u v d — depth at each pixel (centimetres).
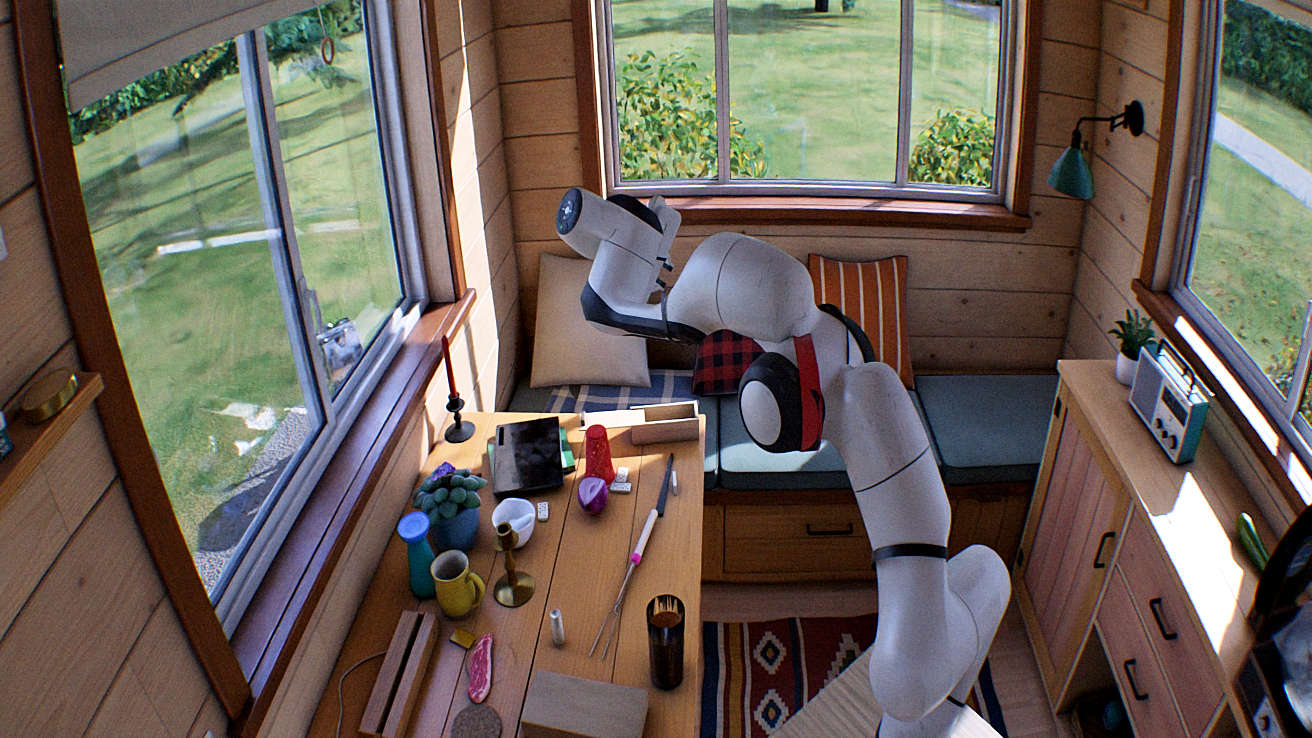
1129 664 131.2
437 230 191.4
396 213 185.4
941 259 243.4
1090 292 224.5
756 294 87.9
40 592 54.8
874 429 77.7
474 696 119.3
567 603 138.0
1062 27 199.9
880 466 77.4
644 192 256.6
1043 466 194.0
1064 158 171.4
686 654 126.2
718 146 248.4
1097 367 176.9
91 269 64.2
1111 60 192.3
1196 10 140.5
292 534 125.2
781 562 229.5
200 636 83.7
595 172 244.9
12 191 51.1
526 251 262.1
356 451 145.9
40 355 57.1
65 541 60.1
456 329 190.7
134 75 66.9
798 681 207.1
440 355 179.0
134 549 73.0
